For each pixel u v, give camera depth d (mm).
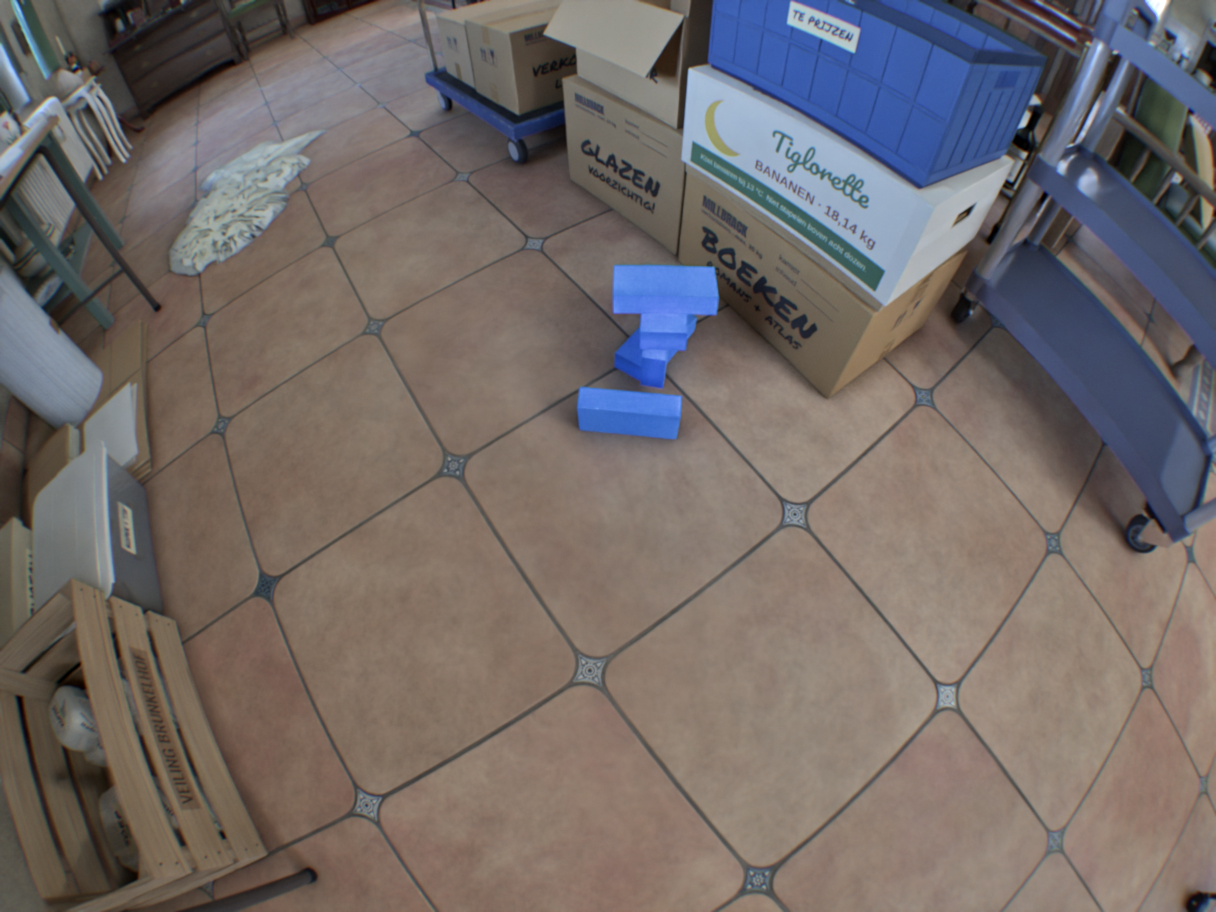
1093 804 561
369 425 1013
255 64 2602
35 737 474
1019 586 808
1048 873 513
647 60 806
